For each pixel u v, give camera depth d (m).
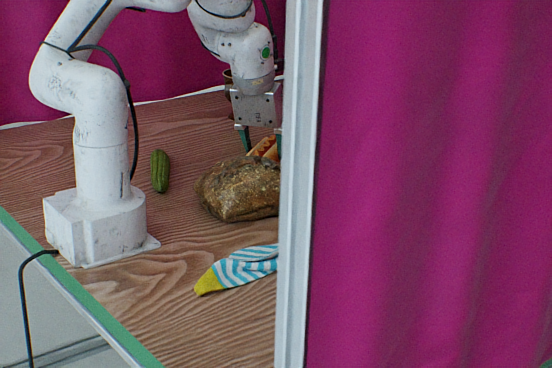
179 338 1.003
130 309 1.061
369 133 0.633
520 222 0.827
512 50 0.699
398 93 0.628
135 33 1.827
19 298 2.576
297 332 0.700
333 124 0.613
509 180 0.792
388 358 0.755
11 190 1.401
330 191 0.639
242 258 1.196
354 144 0.632
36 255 1.164
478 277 0.807
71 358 1.953
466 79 0.692
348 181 0.645
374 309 0.707
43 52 1.168
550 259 0.859
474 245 0.770
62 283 1.229
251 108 1.449
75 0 1.195
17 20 1.650
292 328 0.721
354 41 0.594
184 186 1.444
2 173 1.470
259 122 1.463
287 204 0.667
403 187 0.673
